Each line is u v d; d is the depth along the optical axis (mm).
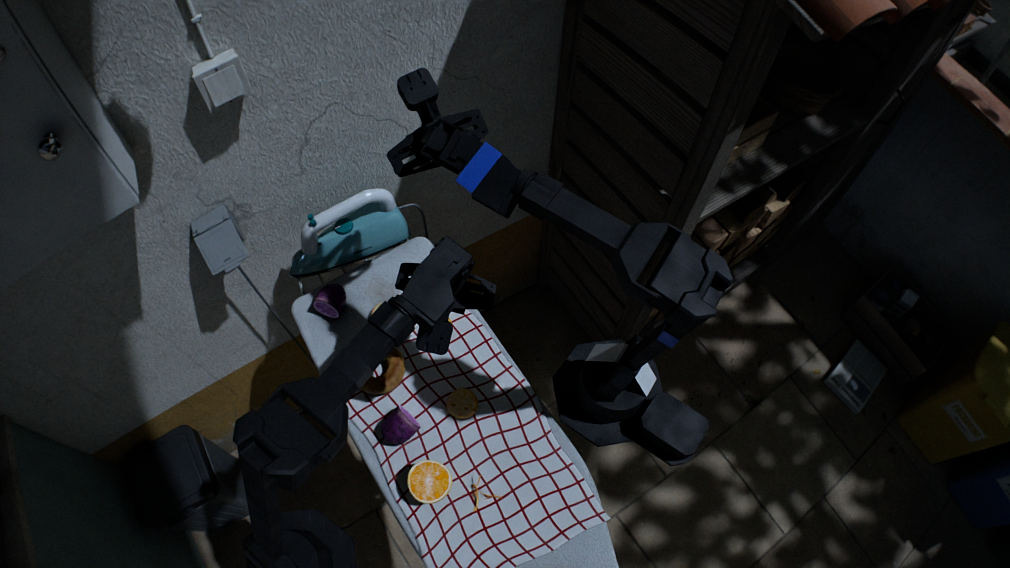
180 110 716
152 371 1129
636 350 782
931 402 1637
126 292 907
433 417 935
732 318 2055
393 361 948
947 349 1950
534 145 1381
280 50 753
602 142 1194
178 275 974
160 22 585
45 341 831
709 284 577
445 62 986
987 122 1361
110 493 1182
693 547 1618
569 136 1307
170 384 1211
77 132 500
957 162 1559
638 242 591
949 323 1892
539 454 911
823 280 2171
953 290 1812
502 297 2018
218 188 886
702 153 923
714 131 866
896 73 1208
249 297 1172
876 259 2132
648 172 1102
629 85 1001
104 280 847
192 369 1227
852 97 1400
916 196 1797
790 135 1289
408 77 659
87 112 532
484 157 618
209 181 861
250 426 517
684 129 933
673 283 571
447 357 994
